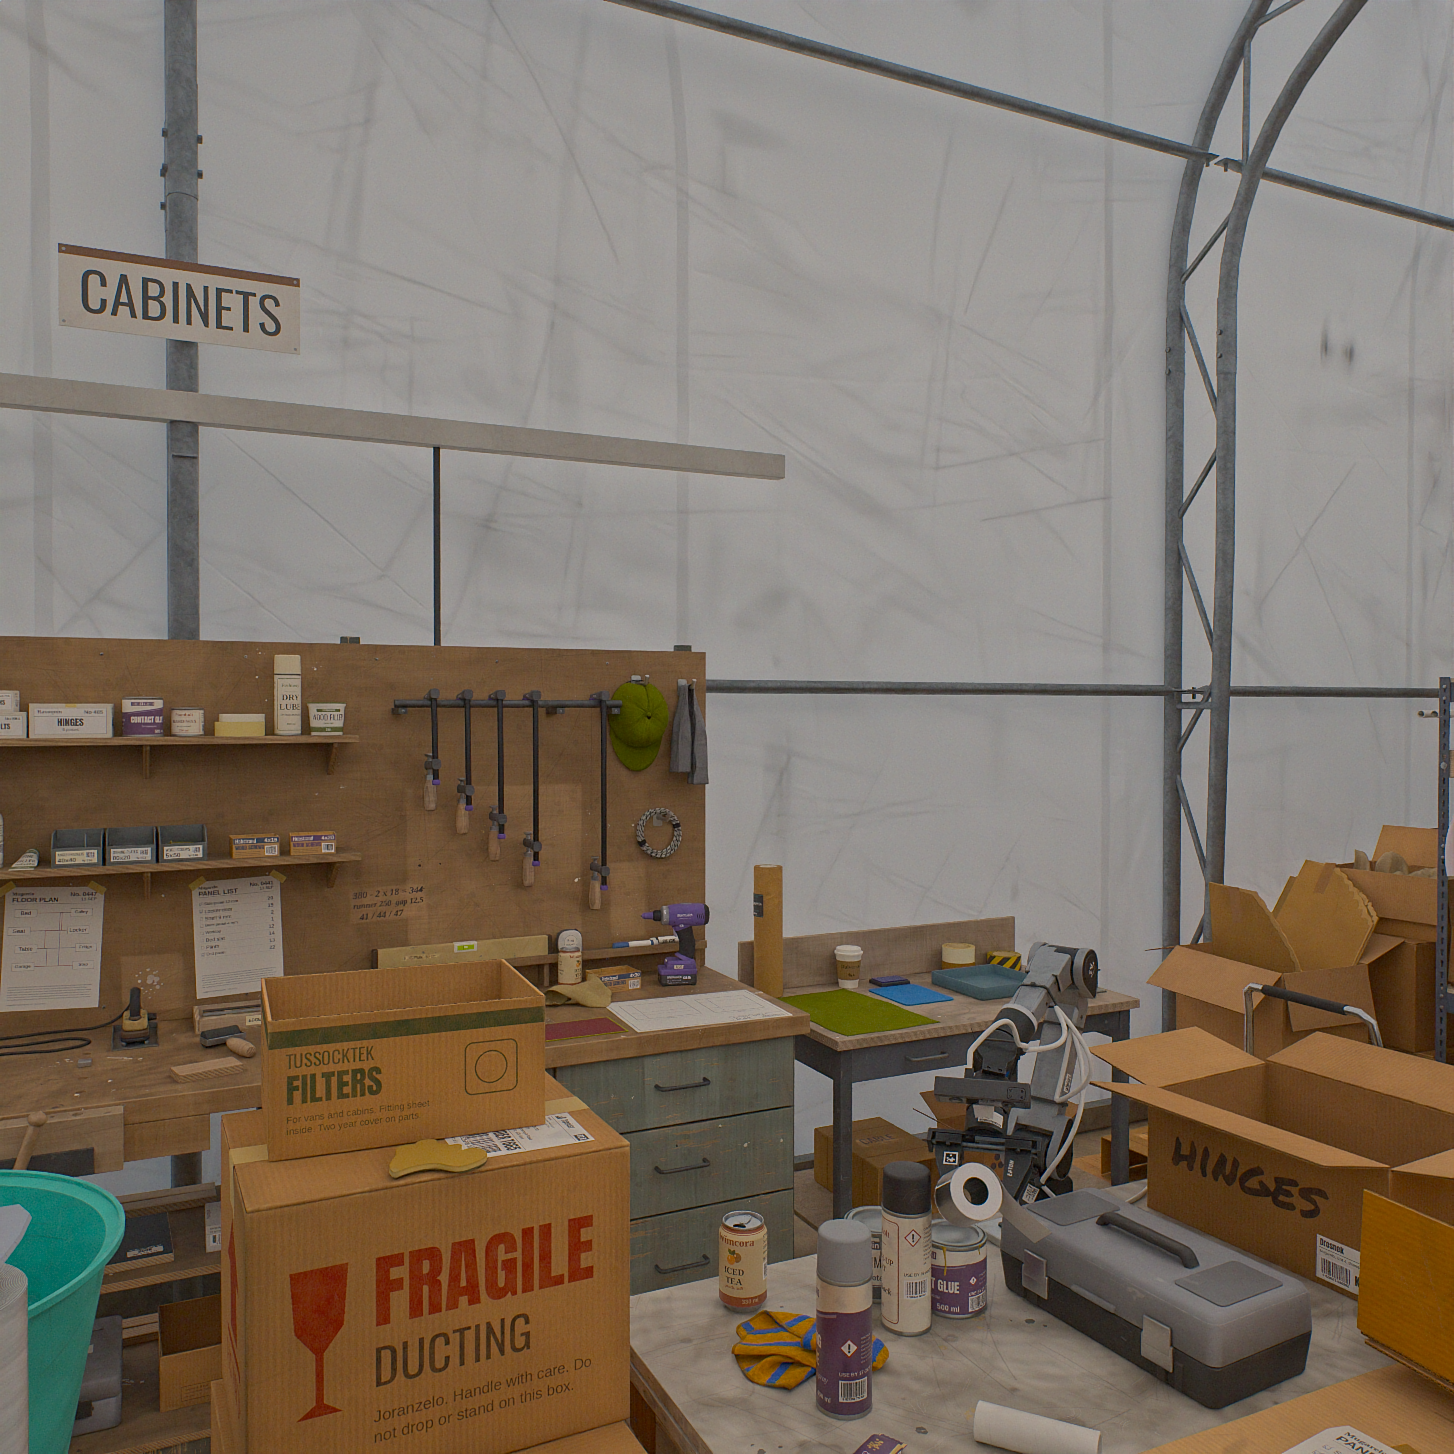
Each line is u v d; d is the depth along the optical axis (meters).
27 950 2.886
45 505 3.226
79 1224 1.042
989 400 4.584
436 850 3.309
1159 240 4.923
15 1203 1.075
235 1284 1.263
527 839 3.377
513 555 3.787
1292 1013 3.960
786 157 4.171
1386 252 5.488
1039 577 4.701
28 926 2.886
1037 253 4.669
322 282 3.524
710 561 4.086
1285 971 4.110
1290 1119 2.052
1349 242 5.374
